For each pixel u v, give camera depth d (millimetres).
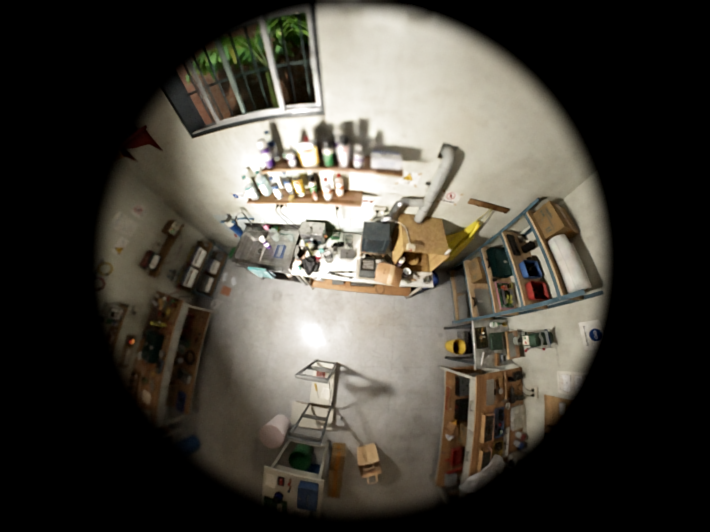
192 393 1427
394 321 2191
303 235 1648
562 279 744
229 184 1287
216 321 2094
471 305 1793
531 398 884
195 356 1654
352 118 784
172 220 1571
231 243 2497
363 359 1962
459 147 829
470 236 1527
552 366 804
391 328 2148
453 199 1240
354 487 1138
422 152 925
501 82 429
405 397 1721
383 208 1445
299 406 1584
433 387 1761
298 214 1683
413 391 1753
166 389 1078
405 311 2254
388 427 1542
